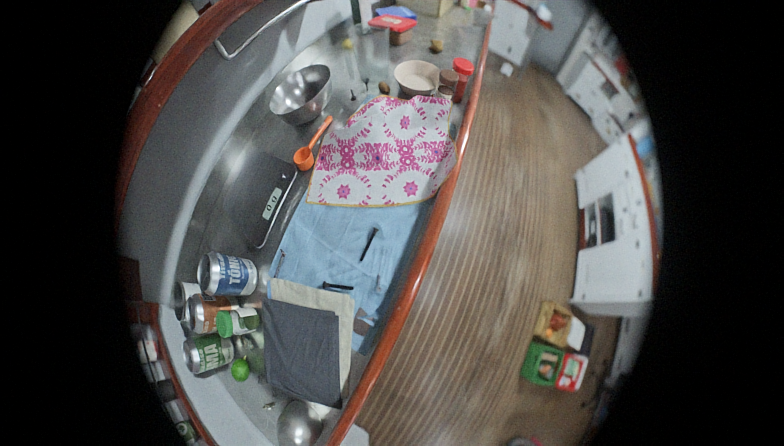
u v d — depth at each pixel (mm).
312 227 286
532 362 790
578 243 1047
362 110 319
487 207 1237
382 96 327
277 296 245
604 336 712
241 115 320
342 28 466
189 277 264
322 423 190
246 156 329
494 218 1209
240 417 164
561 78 1733
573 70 1381
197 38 60
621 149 515
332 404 199
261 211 283
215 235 298
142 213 110
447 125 322
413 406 882
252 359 222
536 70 1875
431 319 1055
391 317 209
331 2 359
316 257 272
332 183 304
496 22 1531
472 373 917
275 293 244
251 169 315
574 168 1299
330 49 467
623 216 498
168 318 167
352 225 283
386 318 242
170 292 200
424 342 1015
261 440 153
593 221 947
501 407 790
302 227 287
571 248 1069
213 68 183
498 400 816
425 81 370
